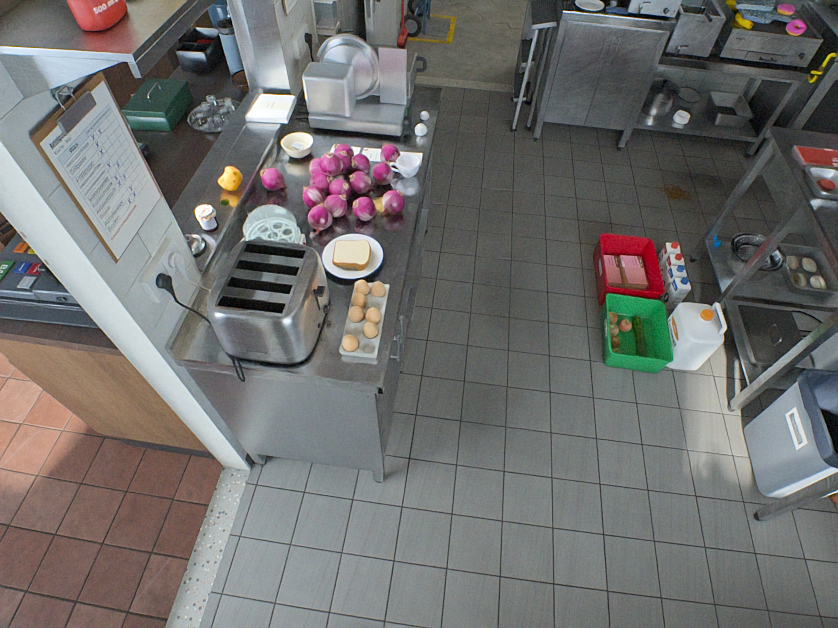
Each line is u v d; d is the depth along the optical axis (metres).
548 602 1.790
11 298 1.317
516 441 2.163
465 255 2.821
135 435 1.961
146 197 1.124
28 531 1.876
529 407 2.263
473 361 2.402
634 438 2.184
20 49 0.660
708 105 3.510
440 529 1.936
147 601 1.752
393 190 1.665
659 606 1.787
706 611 1.779
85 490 1.979
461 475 2.067
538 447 2.149
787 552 1.905
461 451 2.130
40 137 0.815
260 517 1.942
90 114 0.919
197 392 1.521
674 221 3.049
